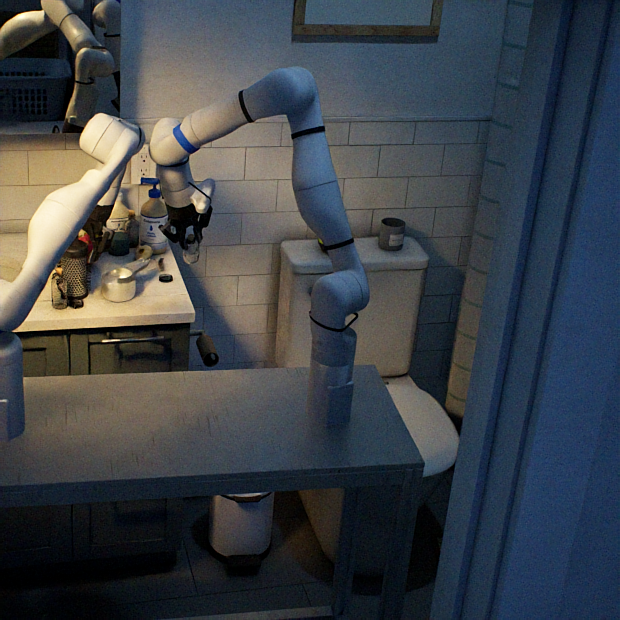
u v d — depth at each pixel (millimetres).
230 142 3247
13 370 2264
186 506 3578
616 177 992
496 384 1153
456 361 3569
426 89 3330
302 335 3385
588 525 1203
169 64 3109
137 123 3151
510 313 1117
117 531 3157
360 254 3352
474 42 3300
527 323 1097
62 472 2242
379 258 3339
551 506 1153
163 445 2348
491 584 1208
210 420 2443
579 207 1001
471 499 1219
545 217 1052
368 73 3263
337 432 2439
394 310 3424
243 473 2288
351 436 2429
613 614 1277
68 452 2302
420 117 3354
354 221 3462
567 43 997
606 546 1224
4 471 2231
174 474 2264
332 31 3156
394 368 3524
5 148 3095
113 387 2530
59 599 3171
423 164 3431
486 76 3358
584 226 1007
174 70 3120
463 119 3392
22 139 3095
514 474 1144
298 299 3325
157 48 3080
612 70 943
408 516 2433
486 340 1189
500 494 1175
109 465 2274
